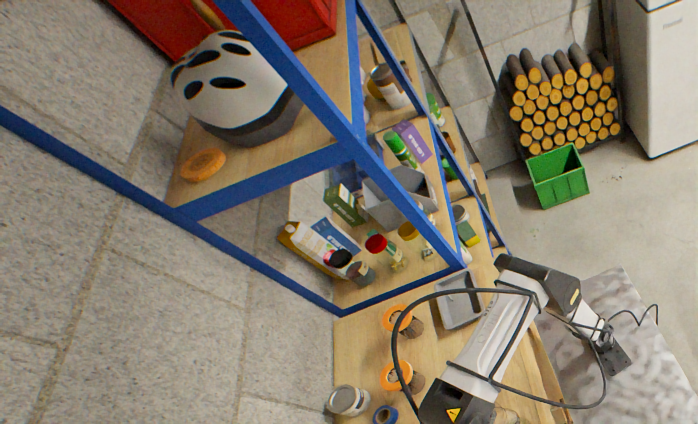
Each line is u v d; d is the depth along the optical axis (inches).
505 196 96.22
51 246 20.53
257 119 26.87
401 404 35.03
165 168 28.74
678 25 66.49
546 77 78.03
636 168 92.16
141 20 29.89
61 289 20.25
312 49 33.66
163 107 30.55
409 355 37.20
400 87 54.43
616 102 86.33
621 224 85.58
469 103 85.37
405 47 64.11
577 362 35.42
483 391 16.77
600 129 91.19
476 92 83.78
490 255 62.10
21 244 19.40
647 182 89.57
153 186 27.32
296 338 34.95
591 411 33.19
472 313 37.79
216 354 27.08
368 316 40.27
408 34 65.91
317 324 38.39
